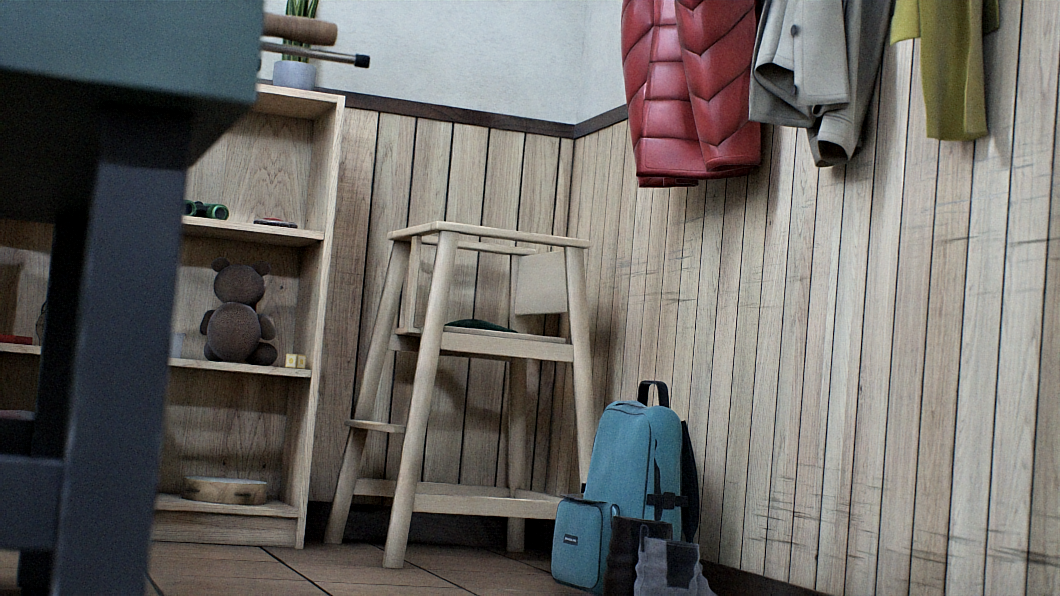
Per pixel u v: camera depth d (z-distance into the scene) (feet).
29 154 5.917
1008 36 7.858
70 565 4.560
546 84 13.737
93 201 4.625
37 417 8.048
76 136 5.362
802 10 8.785
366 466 13.116
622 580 9.061
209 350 12.200
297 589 9.508
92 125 5.094
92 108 4.766
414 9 13.380
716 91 9.885
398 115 13.305
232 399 12.719
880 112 8.947
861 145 9.046
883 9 8.926
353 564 11.186
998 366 7.665
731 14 9.965
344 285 13.108
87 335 4.596
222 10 4.425
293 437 12.455
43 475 4.622
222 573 10.002
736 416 10.277
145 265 4.655
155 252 4.665
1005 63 7.858
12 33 4.245
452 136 13.456
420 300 13.311
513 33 13.656
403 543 11.183
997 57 7.928
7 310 12.196
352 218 13.149
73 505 4.568
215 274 12.710
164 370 4.662
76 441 4.576
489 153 13.551
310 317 12.287
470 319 12.397
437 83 13.423
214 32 4.416
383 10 13.294
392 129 13.285
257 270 12.167
